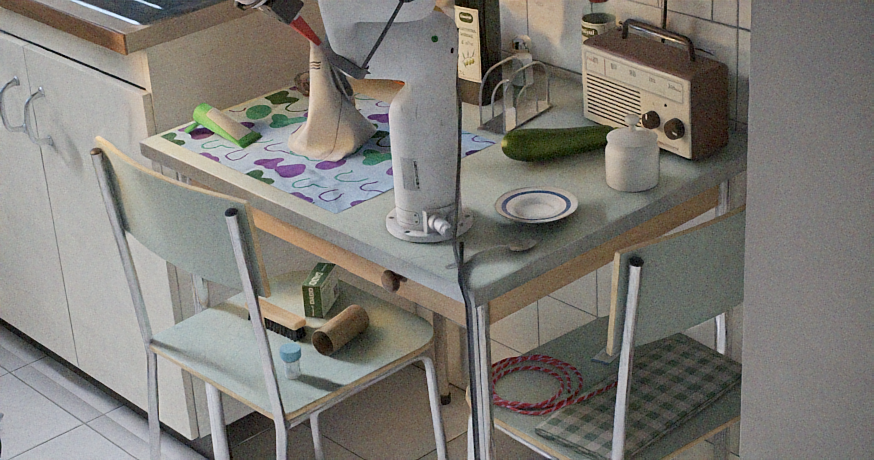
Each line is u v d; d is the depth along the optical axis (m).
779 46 1.110
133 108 2.878
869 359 1.143
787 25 1.099
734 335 2.806
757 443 1.252
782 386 1.213
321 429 3.344
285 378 2.641
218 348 2.740
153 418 2.826
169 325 3.051
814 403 1.195
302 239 2.582
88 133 3.033
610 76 2.613
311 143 2.665
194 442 3.291
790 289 1.175
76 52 3.003
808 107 1.109
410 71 2.264
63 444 3.354
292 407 2.562
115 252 3.114
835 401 1.179
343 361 2.677
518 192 2.451
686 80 2.481
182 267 2.539
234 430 3.361
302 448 3.287
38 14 2.976
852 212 1.111
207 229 2.439
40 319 3.473
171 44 2.851
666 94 2.522
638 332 2.236
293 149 2.680
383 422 3.353
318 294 2.789
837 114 1.093
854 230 1.115
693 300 2.263
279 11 2.501
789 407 1.215
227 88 2.960
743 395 1.246
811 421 1.203
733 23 2.580
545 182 2.513
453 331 3.400
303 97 2.886
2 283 3.557
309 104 2.656
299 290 2.904
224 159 2.665
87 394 3.523
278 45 3.011
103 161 2.602
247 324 2.806
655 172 2.462
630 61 2.566
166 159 2.712
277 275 2.960
